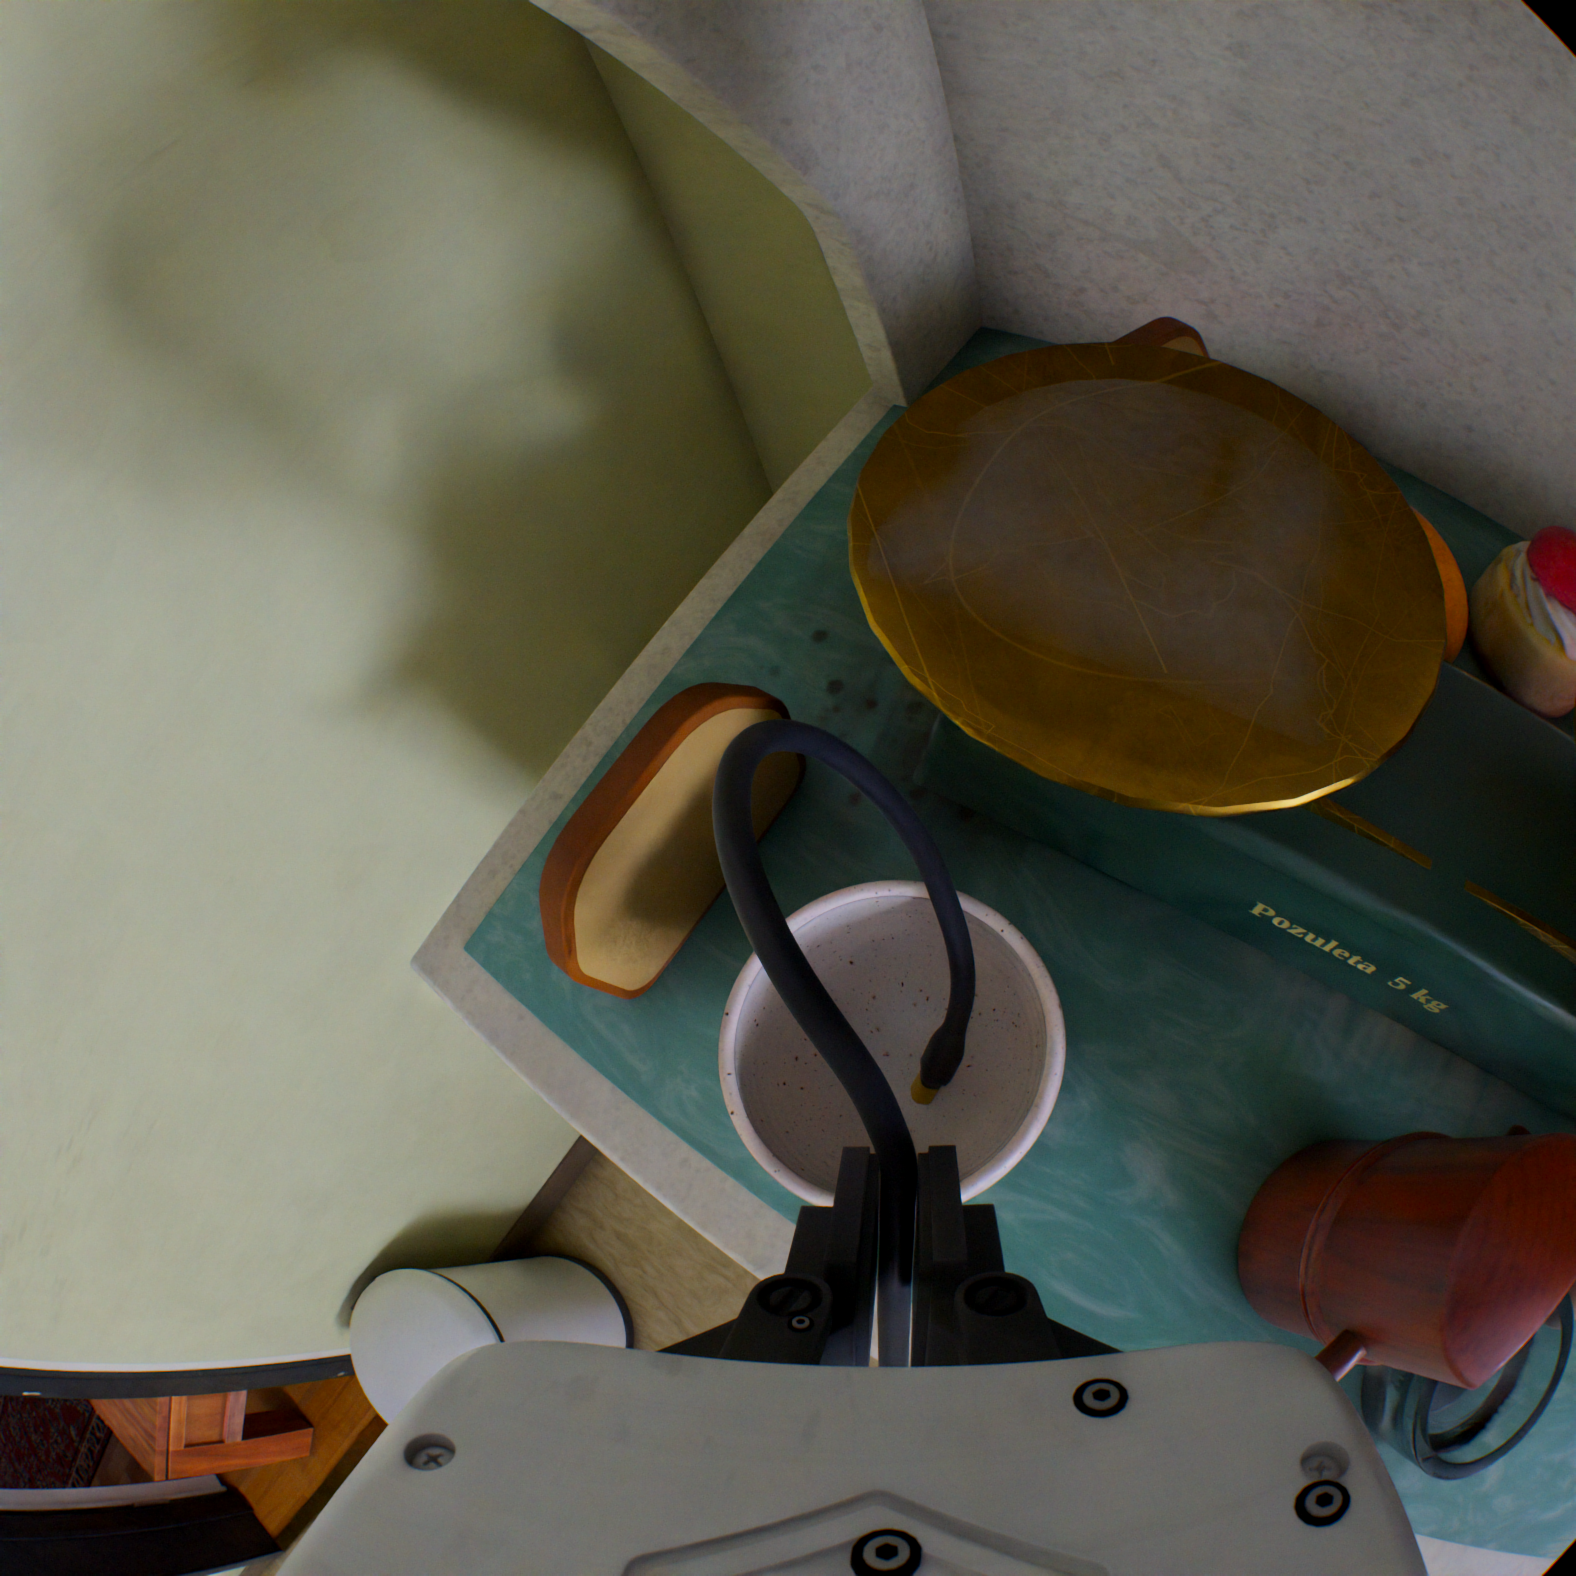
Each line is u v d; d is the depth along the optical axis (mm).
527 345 465
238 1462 787
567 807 330
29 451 239
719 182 426
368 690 501
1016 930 187
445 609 524
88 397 254
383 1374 669
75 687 319
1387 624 142
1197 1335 175
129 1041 423
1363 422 279
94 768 347
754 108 205
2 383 207
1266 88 165
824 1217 124
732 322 562
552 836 326
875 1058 242
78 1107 392
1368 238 194
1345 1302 111
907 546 191
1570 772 143
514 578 562
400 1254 815
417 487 457
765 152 227
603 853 221
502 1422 55
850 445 386
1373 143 151
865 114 243
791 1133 211
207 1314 558
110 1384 437
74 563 291
